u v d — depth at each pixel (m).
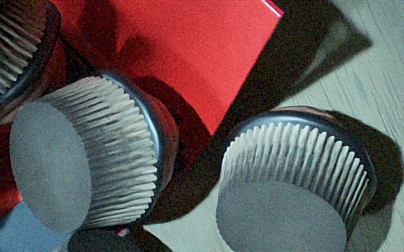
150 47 0.473
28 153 0.446
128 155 0.430
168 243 0.485
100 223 0.439
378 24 0.516
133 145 0.431
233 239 0.456
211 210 0.490
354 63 0.510
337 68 0.509
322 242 0.443
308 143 0.440
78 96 0.435
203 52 0.450
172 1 0.444
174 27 0.453
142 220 0.488
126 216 0.447
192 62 0.459
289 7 0.516
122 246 0.452
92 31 0.498
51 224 0.446
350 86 0.507
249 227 0.448
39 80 0.457
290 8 0.516
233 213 0.445
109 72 0.448
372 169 0.454
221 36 0.435
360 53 0.512
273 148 0.438
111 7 0.476
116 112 0.433
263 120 0.450
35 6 0.457
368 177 0.455
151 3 0.455
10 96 0.444
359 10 0.517
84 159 0.420
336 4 0.518
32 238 0.477
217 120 0.470
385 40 0.514
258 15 0.413
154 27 0.463
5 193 0.487
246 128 0.455
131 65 0.492
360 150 0.448
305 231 0.441
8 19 0.441
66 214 0.436
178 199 0.491
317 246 0.445
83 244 0.434
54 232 0.478
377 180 0.496
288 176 0.429
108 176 0.425
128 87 0.441
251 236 0.452
